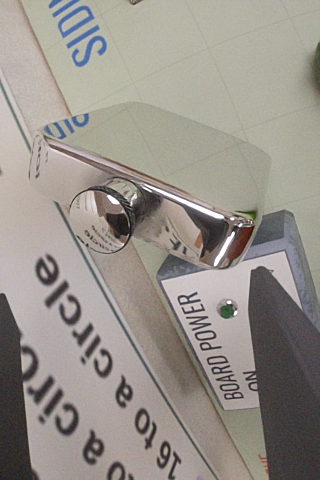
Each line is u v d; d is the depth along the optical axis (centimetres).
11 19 19.6
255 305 6.8
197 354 22.0
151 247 25.5
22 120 19.0
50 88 22.1
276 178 20.6
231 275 18.8
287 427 5.3
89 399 18.2
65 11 19.8
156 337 26.1
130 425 20.4
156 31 18.9
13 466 5.7
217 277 19.1
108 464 17.7
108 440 18.4
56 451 15.1
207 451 28.1
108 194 10.1
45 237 18.7
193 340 21.6
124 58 20.2
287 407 5.3
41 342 16.5
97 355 19.8
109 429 18.8
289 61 17.4
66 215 20.6
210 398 31.2
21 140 18.6
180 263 20.2
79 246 21.0
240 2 16.7
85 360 18.8
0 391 5.9
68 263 19.8
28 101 20.0
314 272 22.3
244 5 16.8
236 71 18.6
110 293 22.4
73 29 20.2
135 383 22.1
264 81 18.4
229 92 19.3
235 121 19.9
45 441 14.7
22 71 19.9
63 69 21.7
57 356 17.2
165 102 20.7
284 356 5.3
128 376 21.7
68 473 15.1
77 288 19.9
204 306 20.2
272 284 6.3
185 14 18.0
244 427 31.0
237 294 19.2
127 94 21.2
